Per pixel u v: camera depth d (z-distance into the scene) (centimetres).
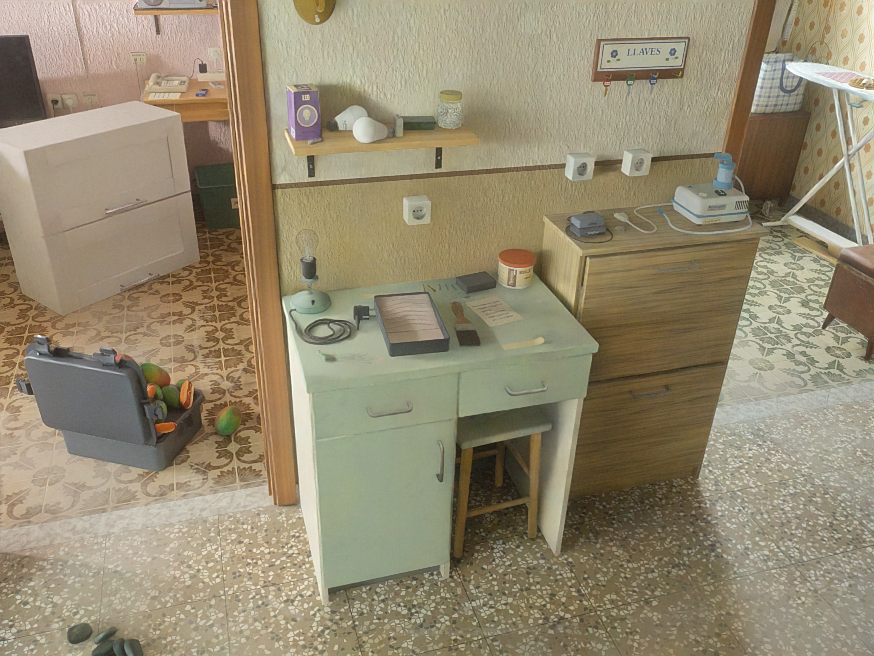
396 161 206.9
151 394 264.6
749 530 248.8
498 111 208.2
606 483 254.5
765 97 454.4
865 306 335.1
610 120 219.2
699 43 215.5
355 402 184.9
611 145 223.2
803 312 376.4
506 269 220.4
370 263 219.5
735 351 343.3
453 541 240.9
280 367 226.1
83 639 205.1
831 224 464.3
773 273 413.0
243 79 184.4
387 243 218.0
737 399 311.5
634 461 253.1
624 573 231.9
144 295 371.6
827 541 245.6
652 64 212.4
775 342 351.1
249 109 188.1
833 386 321.6
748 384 321.1
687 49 213.8
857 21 430.2
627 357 229.8
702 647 210.3
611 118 219.0
